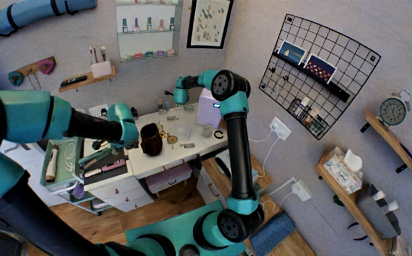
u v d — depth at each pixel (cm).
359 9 23.6
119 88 77.7
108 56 60.0
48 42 33.0
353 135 42.8
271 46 68.4
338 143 50.2
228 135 42.5
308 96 58.2
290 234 76.8
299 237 74.6
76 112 19.2
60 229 11.1
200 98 88.7
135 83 82.5
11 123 6.6
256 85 88.6
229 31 90.5
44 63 35.1
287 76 64.9
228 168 86.9
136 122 95.5
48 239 8.2
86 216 88.7
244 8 71.8
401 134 22.9
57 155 58.1
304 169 71.0
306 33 48.4
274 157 91.2
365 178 38.3
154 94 97.4
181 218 52.0
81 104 66.4
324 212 59.7
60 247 9.5
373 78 29.8
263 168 98.8
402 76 19.0
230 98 40.9
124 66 70.2
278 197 94.6
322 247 59.2
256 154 107.1
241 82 41.7
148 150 72.0
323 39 42.8
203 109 94.3
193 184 145.1
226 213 37.3
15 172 6.6
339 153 44.9
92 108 72.8
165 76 92.1
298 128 69.9
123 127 32.1
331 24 36.6
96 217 92.2
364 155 38.7
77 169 56.0
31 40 25.7
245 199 36.1
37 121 10.4
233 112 41.0
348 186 37.5
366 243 32.1
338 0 28.6
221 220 38.6
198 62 98.4
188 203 128.6
